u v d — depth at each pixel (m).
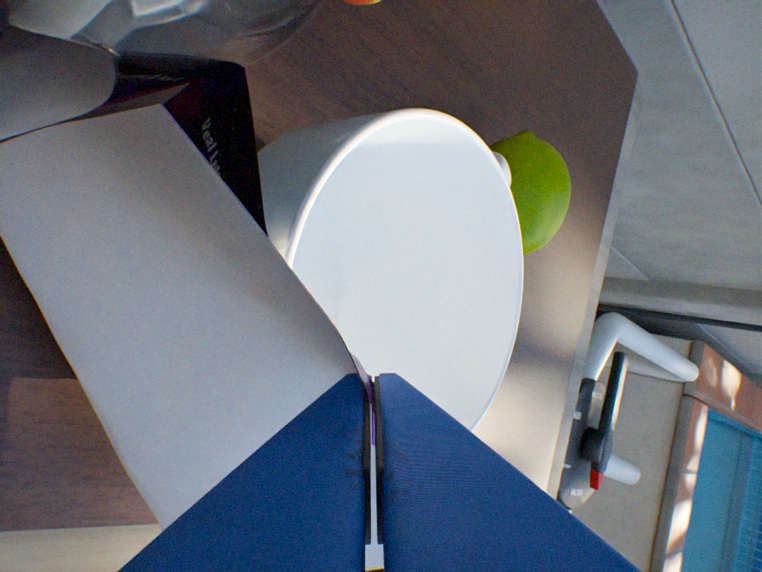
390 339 0.248
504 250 0.224
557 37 0.389
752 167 0.759
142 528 0.211
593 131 0.445
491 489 0.086
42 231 0.136
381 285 0.256
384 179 0.226
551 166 0.294
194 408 0.149
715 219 0.959
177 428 0.153
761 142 0.695
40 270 0.145
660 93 0.648
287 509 0.082
